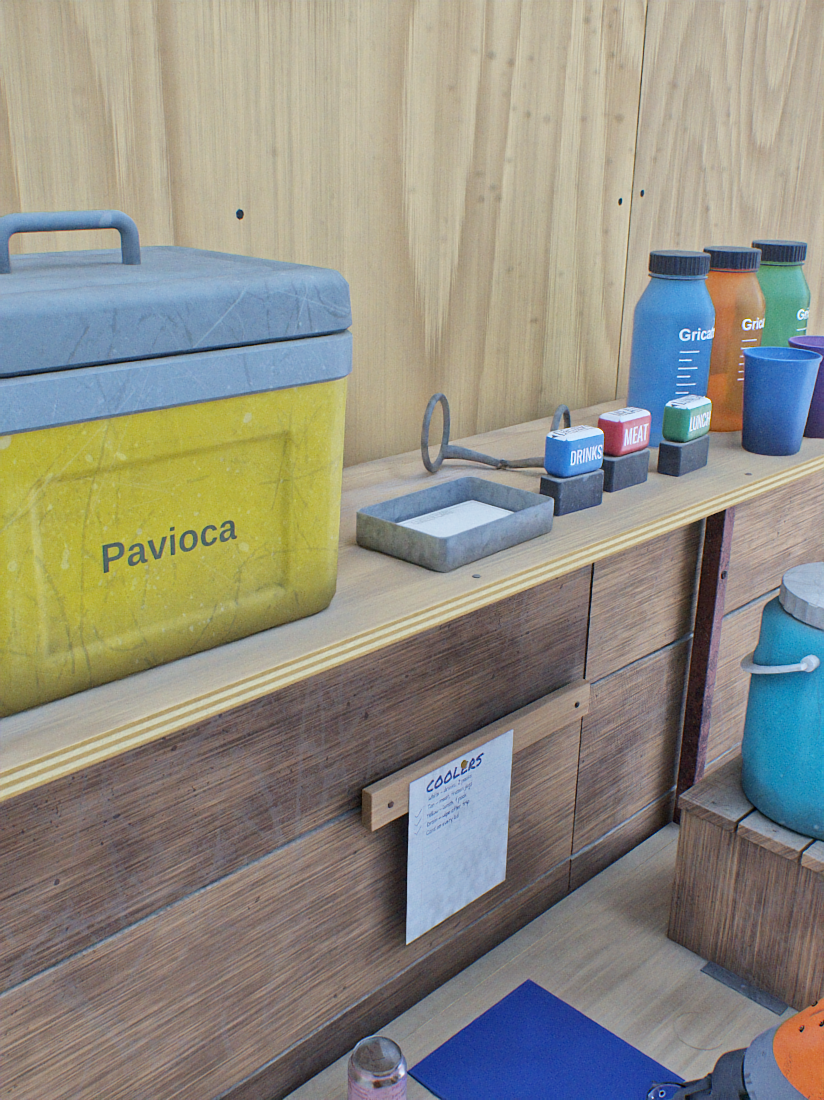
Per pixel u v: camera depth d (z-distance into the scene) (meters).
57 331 0.611
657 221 1.481
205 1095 1.280
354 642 0.787
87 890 1.090
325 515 0.786
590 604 1.600
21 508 0.627
